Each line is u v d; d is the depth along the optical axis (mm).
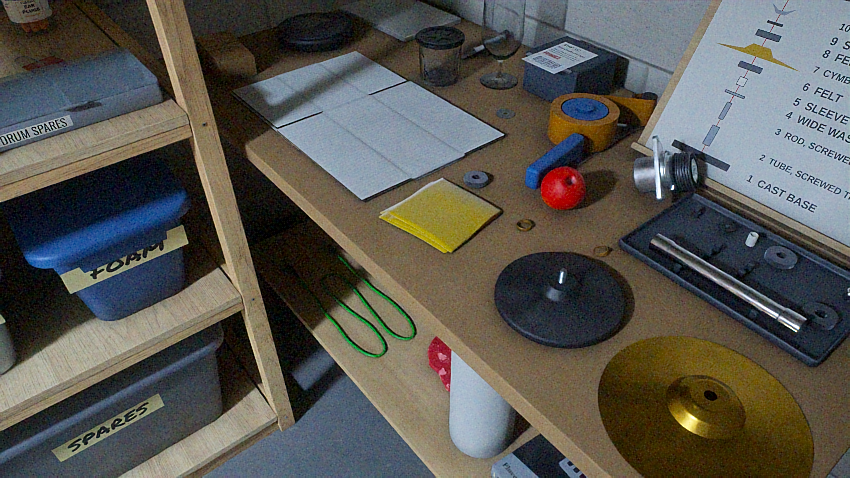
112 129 860
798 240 806
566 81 1044
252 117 1064
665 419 590
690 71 909
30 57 1037
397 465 1388
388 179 906
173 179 1059
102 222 970
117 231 955
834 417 604
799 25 810
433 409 1219
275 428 1450
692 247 793
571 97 998
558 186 819
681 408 586
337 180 908
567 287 695
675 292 736
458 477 1110
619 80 1150
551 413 609
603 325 676
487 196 885
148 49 1426
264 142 1002
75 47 1075
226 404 1432
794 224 806
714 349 665
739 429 576
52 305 1126
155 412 1243
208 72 1201
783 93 824
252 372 1502
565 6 1177
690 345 669
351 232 825
